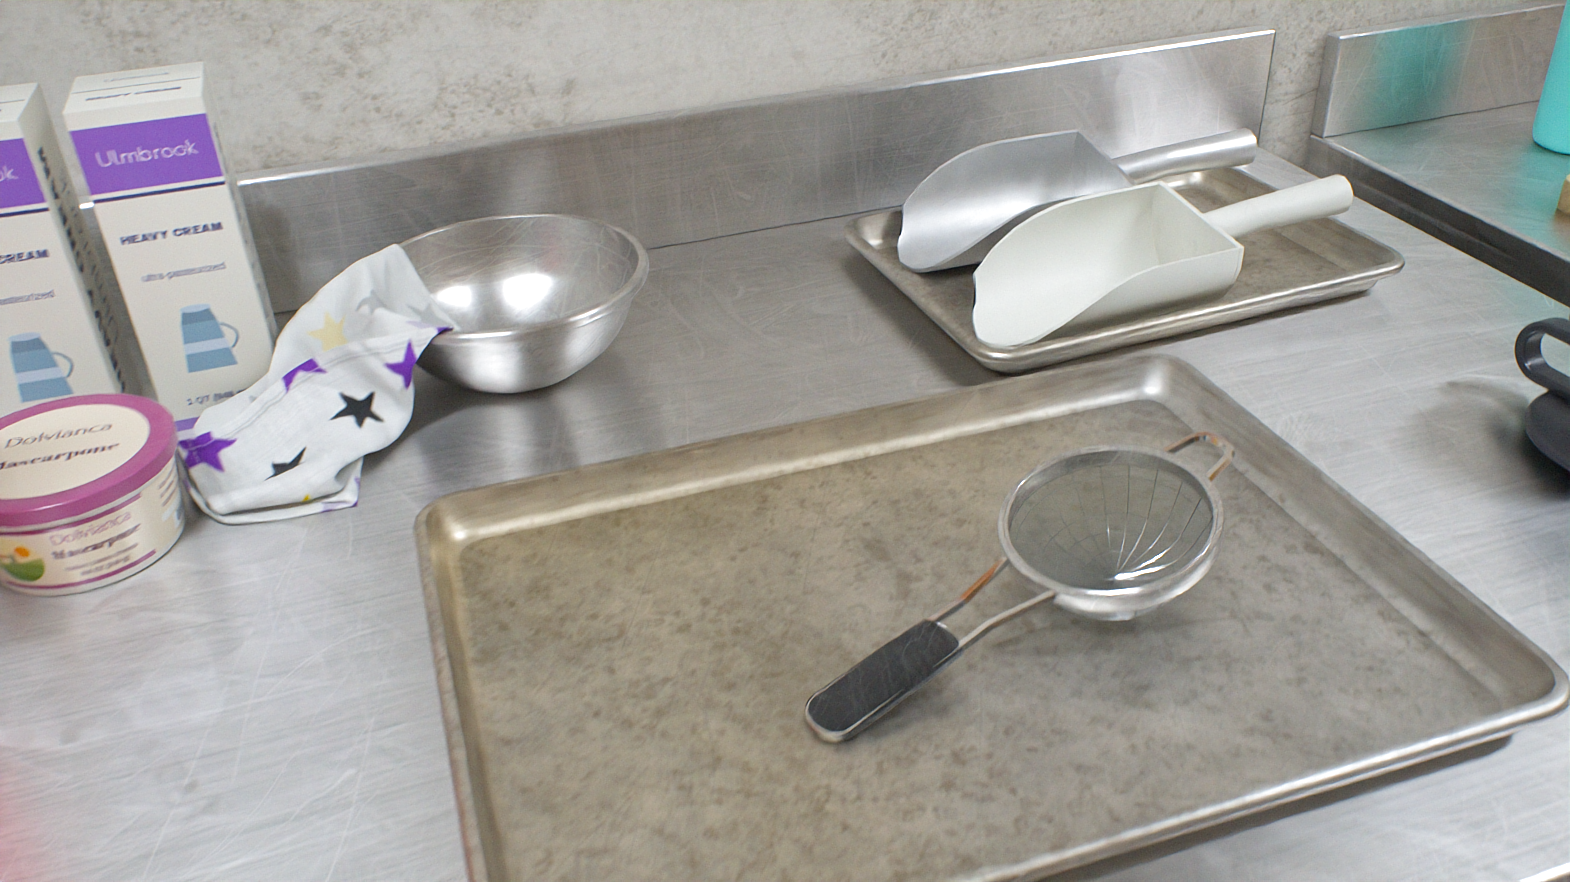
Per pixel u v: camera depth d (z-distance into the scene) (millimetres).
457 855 531
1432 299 905
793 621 640
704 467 738
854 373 847
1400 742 530
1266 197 896
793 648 624
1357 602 637
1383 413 785
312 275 942
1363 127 1192
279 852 535
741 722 584
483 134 955
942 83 1030
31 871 532
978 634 592
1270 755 557
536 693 604
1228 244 856
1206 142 987
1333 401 798
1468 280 928
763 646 626
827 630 634
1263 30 1107
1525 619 627
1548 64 1227
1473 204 1050
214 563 701
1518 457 741
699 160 995
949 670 607
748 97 1008
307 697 611
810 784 552
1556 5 1196
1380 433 767
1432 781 546
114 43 848
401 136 937
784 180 1027
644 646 629
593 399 831
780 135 1007
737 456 742
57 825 552
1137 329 836
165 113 723
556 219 907
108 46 848
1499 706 576
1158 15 1090
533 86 950
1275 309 888
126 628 658
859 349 874
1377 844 520
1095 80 1074
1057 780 549
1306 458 706
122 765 579
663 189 997
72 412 720
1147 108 1104
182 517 723
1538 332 771
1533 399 792
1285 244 981
